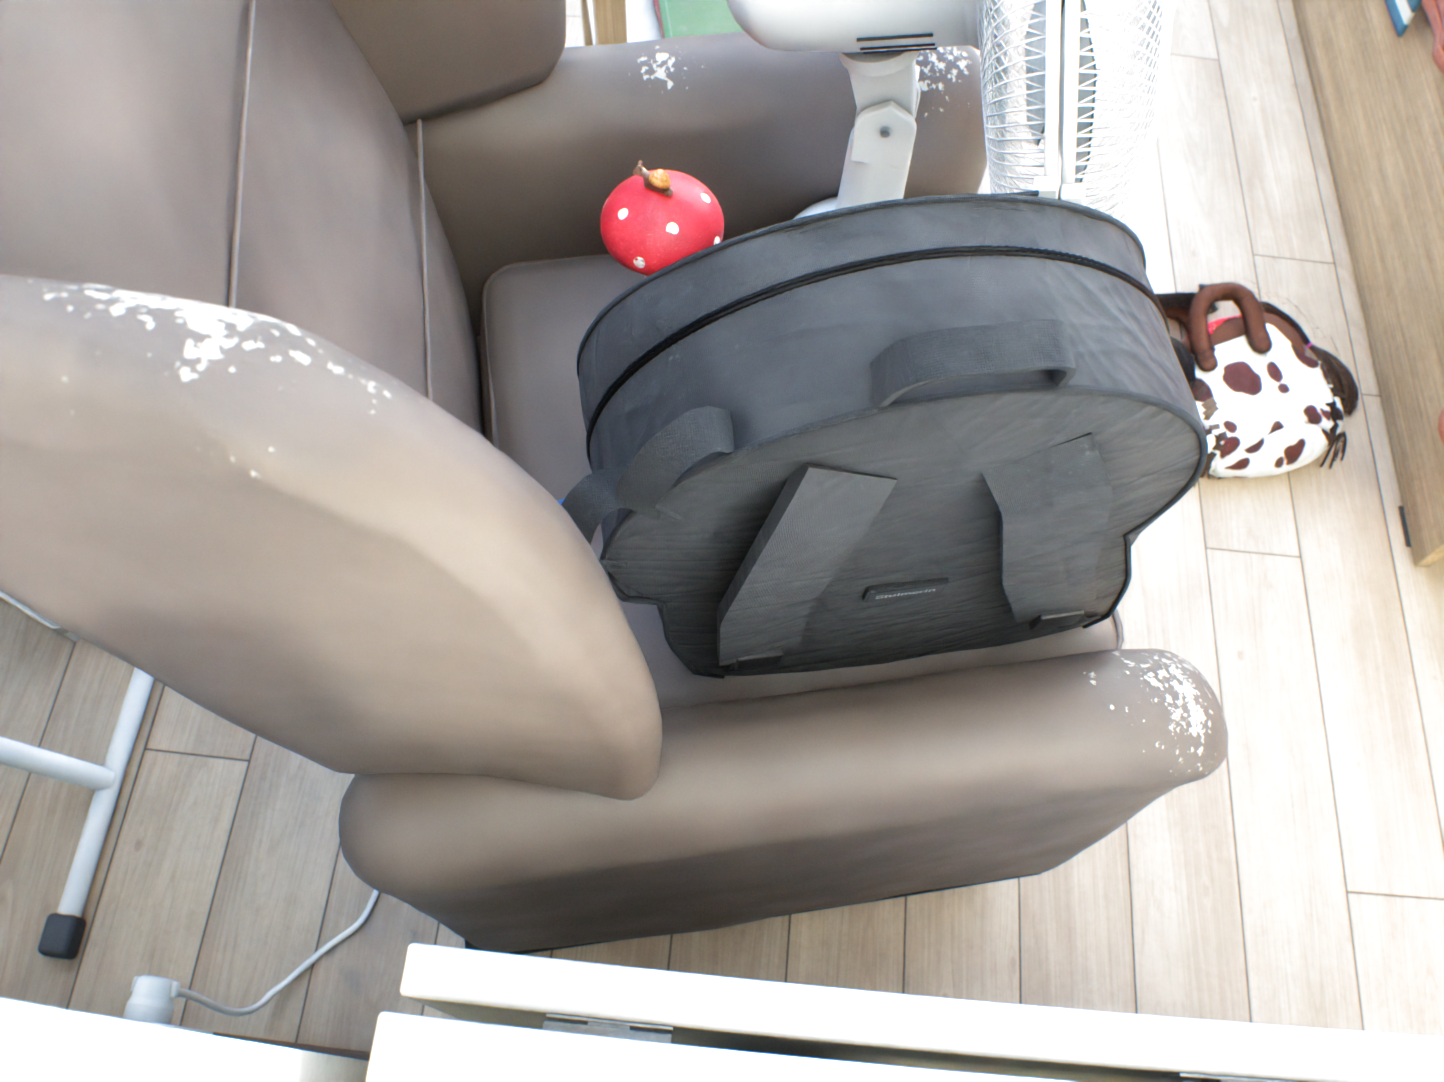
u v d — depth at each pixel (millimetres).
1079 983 1209
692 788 708
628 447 570
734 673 886
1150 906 1247
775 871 832
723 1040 596
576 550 410
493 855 698
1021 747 729
